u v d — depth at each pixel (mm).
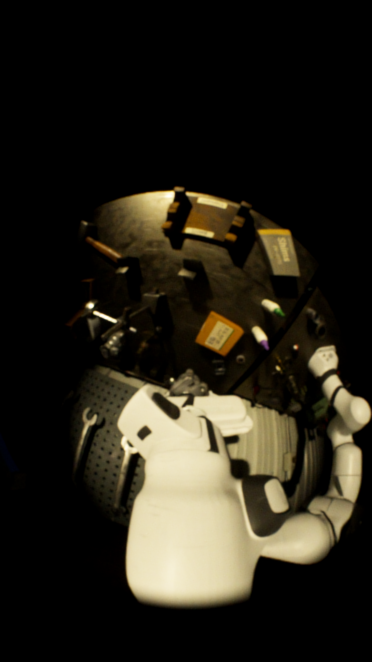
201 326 336
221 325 289
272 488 53
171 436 92
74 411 300
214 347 354
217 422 160
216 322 285
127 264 144
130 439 107
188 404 173
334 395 161
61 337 403
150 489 52
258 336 258
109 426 341
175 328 357
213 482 58
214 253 135
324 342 210
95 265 123
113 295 251
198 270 172
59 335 386
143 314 322
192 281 220
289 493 323
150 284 232
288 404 579
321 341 218
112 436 326
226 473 72
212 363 449
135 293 256
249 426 157
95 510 112
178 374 537
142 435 97
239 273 170
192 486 52
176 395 272
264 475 77
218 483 58
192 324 336
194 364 472
